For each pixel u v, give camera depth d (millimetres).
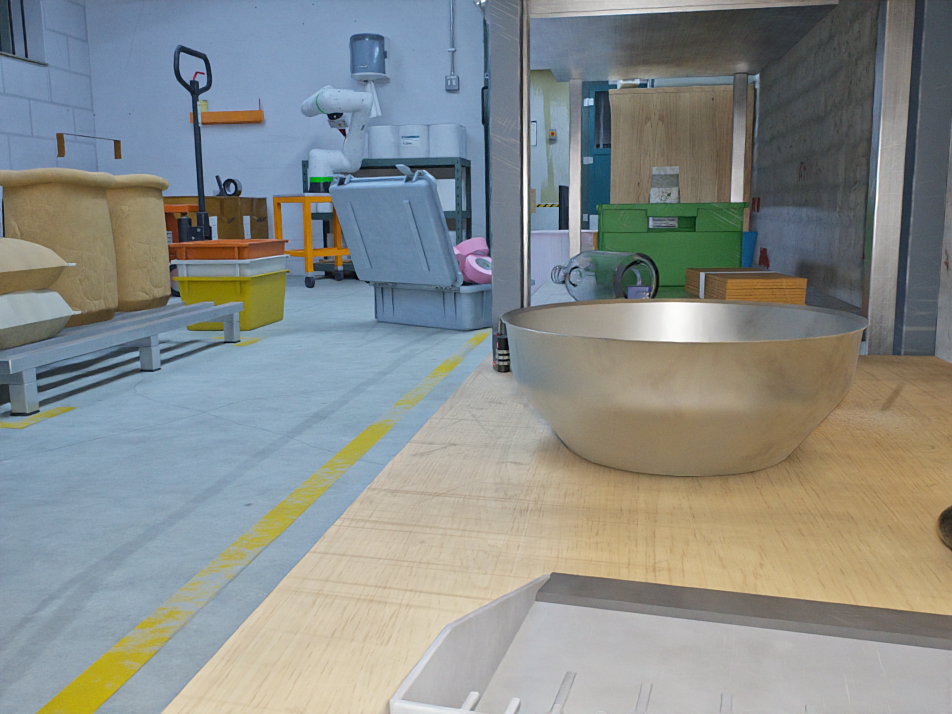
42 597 1022
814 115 2059
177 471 1513
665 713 332
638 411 584
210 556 1137
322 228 6040
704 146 2995
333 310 3933
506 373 1042
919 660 367
